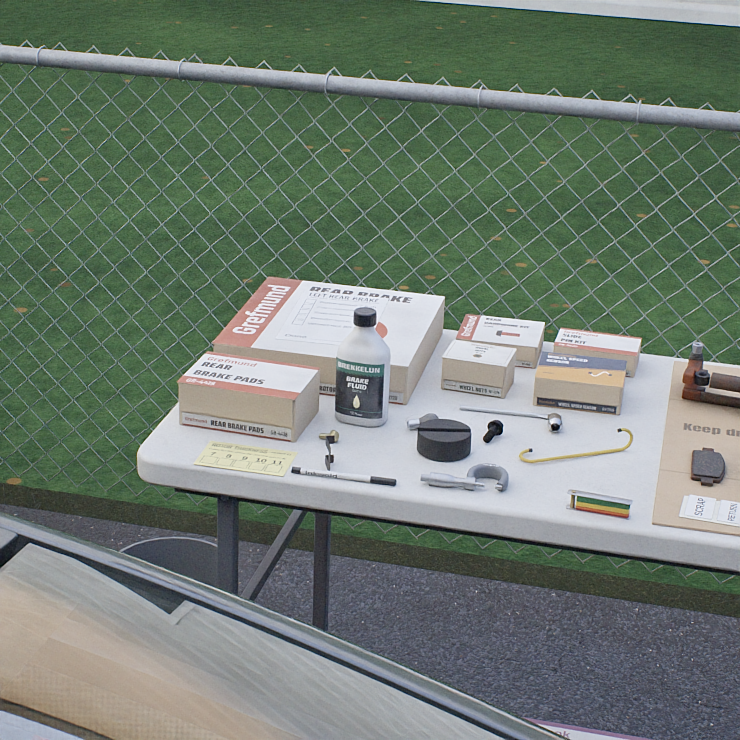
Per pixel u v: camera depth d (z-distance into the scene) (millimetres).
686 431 2343
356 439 2287
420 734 667
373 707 673
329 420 2342
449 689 729
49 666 692
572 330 2595
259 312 2547
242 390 2259
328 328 2494
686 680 3075
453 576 3400
